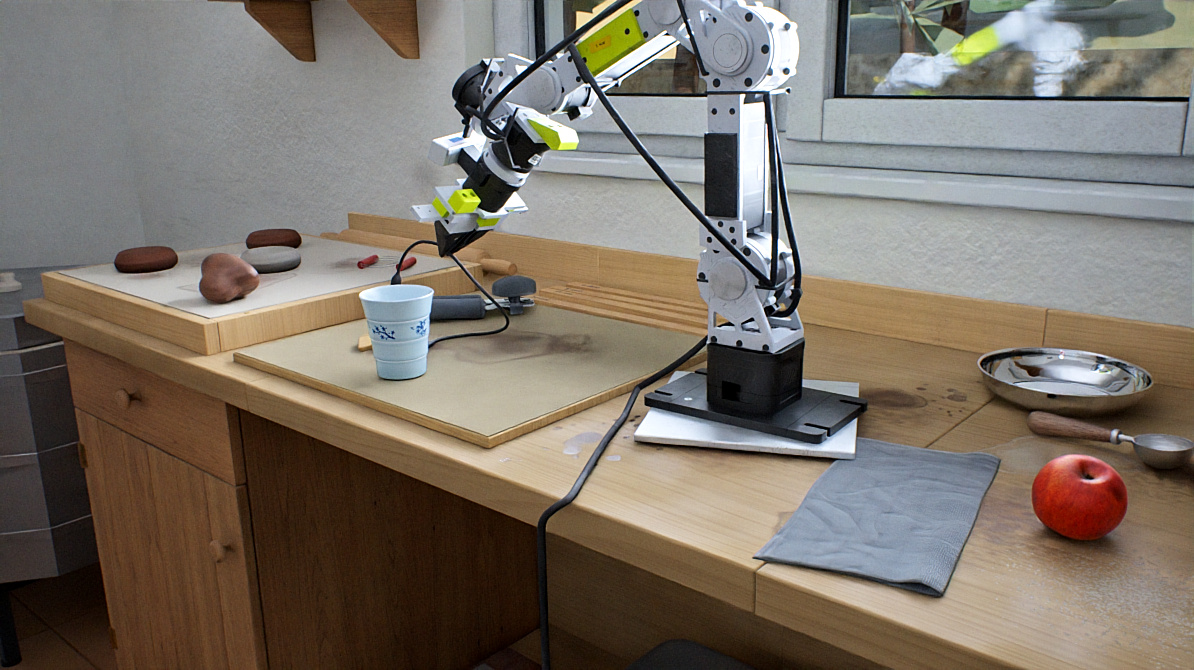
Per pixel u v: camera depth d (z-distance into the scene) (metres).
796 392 1.050
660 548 0.808
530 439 1.017
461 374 1.193
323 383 1.174
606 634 1.875
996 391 1.085
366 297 1.185
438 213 1.171
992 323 1.267
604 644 1.884
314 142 2.227
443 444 1.008
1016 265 1.259
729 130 0.976
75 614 2.315
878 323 1.372
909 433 1.016
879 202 1.364
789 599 0.732
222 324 1.345
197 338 1.343
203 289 1.420
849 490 0.877
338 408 1.120
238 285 1.427
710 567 0.777
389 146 2.052
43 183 2.672
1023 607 0.691
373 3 1.830
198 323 1.333
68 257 2.751
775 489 0.888
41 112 2.641
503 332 1.377
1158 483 0.887
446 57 1.881
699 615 1.706
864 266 1.399
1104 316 1.185
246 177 2.452
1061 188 1.192
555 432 1.036
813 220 1.437
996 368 1.166
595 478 0.919
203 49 2.460
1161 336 1.140
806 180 1.411
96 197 2.783
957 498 0.858
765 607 0.749
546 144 1.147
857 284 1.381
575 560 1.889
